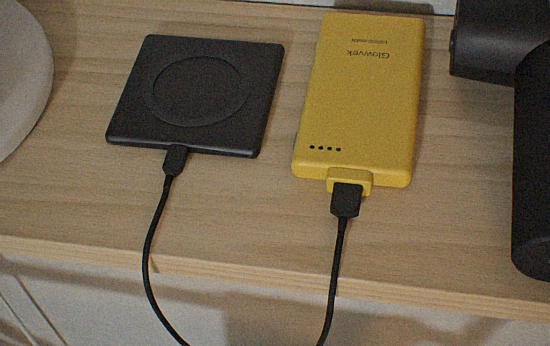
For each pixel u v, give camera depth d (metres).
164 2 0.572
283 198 0.455
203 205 0.456
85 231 0.450
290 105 0.501
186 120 0.483
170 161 0.467
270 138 0.484
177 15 0.562
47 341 1.108
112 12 0.569
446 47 0.524
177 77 0.509
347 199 0.437
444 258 0.423
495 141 0.471
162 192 0.464
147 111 0.492
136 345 1.063
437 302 0.419
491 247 0.426
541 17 0.450
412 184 0.455
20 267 0.953
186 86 0.503
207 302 0.933
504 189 0.449
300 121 0.474
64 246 0.447
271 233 0.441
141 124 0.485
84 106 0.512
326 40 0.513
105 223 0.452
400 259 0.425
